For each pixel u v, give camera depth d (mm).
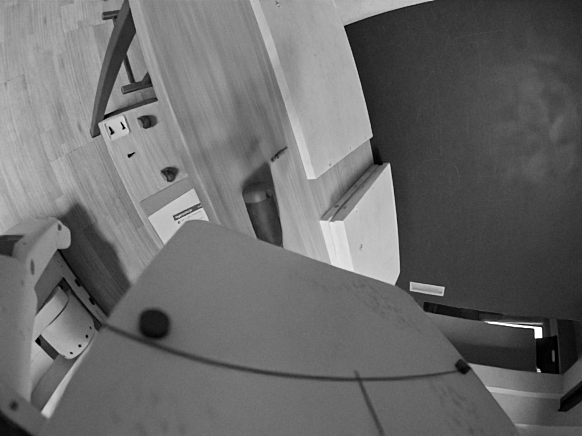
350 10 473
